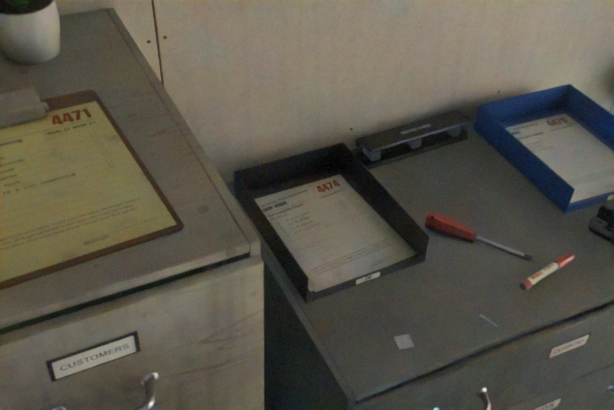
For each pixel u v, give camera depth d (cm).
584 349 137.3
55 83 101.7
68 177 85.7
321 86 149.2
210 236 79.4
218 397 91.2
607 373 149.4
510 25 162.7
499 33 162.7
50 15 102.4
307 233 141.4
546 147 166.1
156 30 125.9
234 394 92.4
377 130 164.4
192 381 86.8
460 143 167.0
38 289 72.9
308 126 154.3
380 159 159.2
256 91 142.6
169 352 81.6
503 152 162.9
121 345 77.0
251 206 141.5
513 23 162.8
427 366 119.0
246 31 133.4
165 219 80.8
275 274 133.4
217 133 144.7
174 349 81.7
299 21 137.2
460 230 141.4
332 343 121.8
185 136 93.5
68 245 77.2
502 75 171.7
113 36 112.4
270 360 151.1
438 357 120.4
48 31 102.9
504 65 169.9
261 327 86.3
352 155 152.1
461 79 166.3
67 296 72.3
